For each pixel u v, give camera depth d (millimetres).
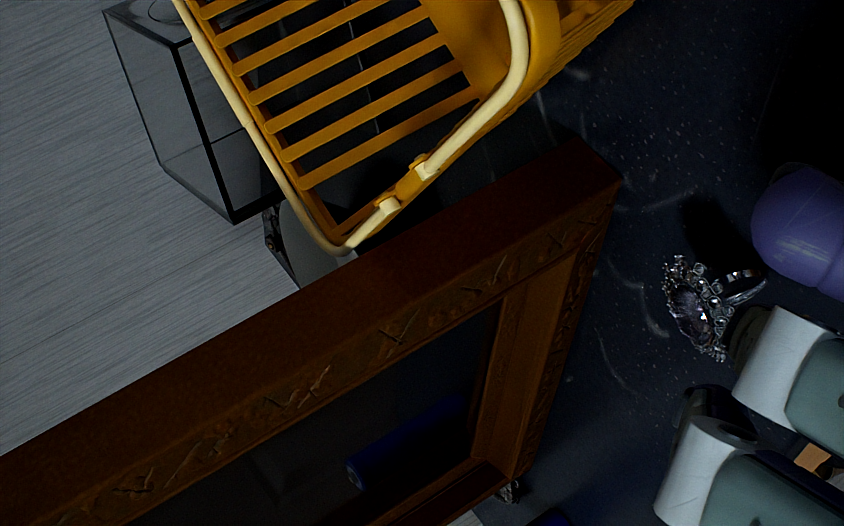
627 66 319
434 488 478
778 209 162
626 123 333
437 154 252
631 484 442
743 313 210
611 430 435
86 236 623
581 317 412
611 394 421
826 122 265
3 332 638
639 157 336
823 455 604
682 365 370
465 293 330
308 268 591
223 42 357
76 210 602
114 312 695
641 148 333
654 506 180
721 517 166
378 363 323
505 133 395
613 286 383
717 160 306
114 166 596
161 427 290
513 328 402
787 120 276
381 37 368
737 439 174
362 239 320
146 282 693
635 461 430
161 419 291
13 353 659
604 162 350
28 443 285
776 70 271
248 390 298
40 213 585
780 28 263
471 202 338
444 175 451
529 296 384
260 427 305
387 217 308
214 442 298
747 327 195
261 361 303
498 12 354
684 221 332
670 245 344
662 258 351
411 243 328
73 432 287
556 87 355
